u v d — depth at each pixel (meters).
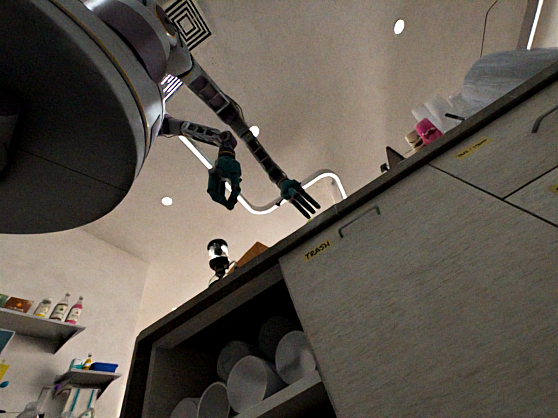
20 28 0.226
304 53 1.976
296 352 0.460
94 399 1.620
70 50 0.246
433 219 0.431
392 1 1.946
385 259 0.429
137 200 2.401
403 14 2.035
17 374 1.420
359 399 0.321
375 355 0.344
